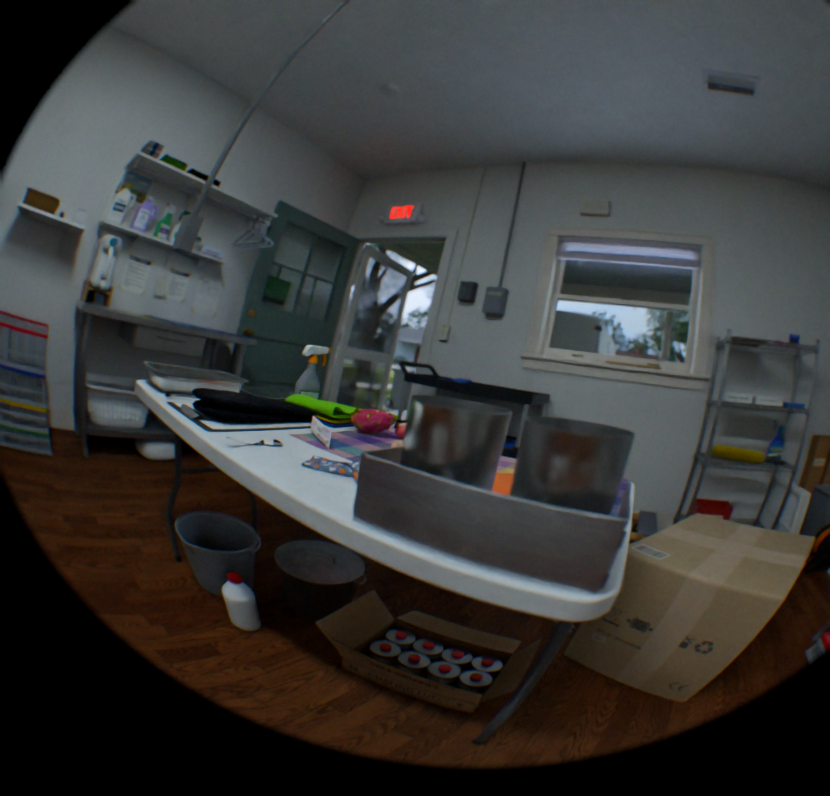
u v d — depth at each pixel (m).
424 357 2.775
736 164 2.074
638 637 0.598
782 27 0.698
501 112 2.176
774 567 0.539
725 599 0.494
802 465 1.639
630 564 0.737
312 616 0.742
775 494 1.602
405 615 0.848
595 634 0.697
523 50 1.536
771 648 0.439
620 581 0.319
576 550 0.309
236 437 0.614
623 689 0.482
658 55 1.327
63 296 1.154
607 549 0.298
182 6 0.735
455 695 0.429
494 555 0.337
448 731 0.305
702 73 1.344
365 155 2.979
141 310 1.736
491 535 0.343
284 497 0.441
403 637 0.723
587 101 1.896
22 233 0.718
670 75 1.456
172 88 1.410
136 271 1.660
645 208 2.385
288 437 0.723
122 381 1.553
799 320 1.846
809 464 1.555
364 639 0.653
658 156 2.302
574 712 0.393
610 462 0.352
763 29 0.795
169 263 1.886
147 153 1.331
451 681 0.554
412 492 0.386
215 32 1.157
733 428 1.905
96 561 0.412
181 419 0.598
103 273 1.203
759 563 0.586
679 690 0.368
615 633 0.655
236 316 2.460
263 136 2.303
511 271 2.669
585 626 0.737
